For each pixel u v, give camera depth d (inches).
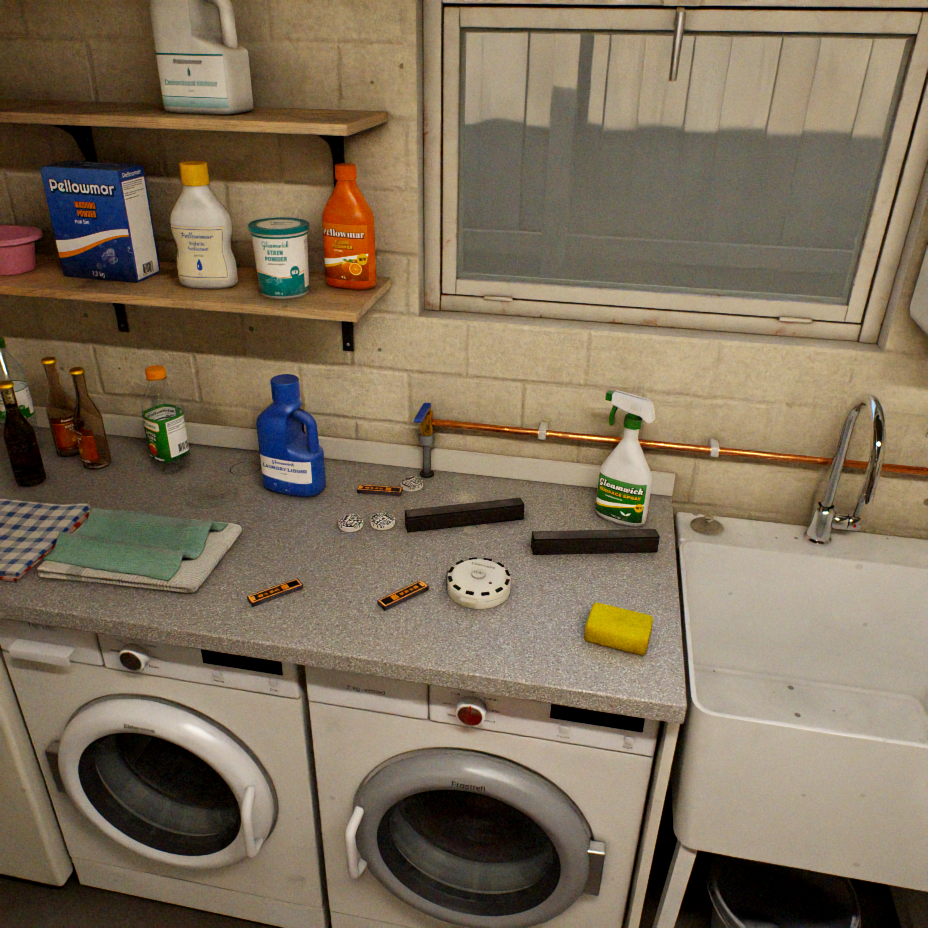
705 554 64.86
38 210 67.72
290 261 57.50
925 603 62.86
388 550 60.20
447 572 57.86
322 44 57.24
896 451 62.75
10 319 73.39
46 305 71.93
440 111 59.46
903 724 63.92
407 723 55.07
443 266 65.06
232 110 53.94
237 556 59.26
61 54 61.24
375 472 70.72
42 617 54.08
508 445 69.27
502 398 67.32
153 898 72.05
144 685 58.66
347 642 51.14
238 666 55.48
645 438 66.44
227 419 73.79
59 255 62.33
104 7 59.01
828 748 47.75
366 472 70.69
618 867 57.66
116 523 60.32
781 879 70.05
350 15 56.00
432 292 66.06
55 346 73.79
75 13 59.62
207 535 58.51
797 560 63.49
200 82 53.11
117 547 56.85
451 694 52.77
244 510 64.89
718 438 65.17
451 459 70.32
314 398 70.92
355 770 58.41
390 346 67.13
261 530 62.36
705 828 53.66
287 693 55.82
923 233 55.25
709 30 53.89
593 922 61.13
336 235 59.09
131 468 70.77
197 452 73.58
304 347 68.77
